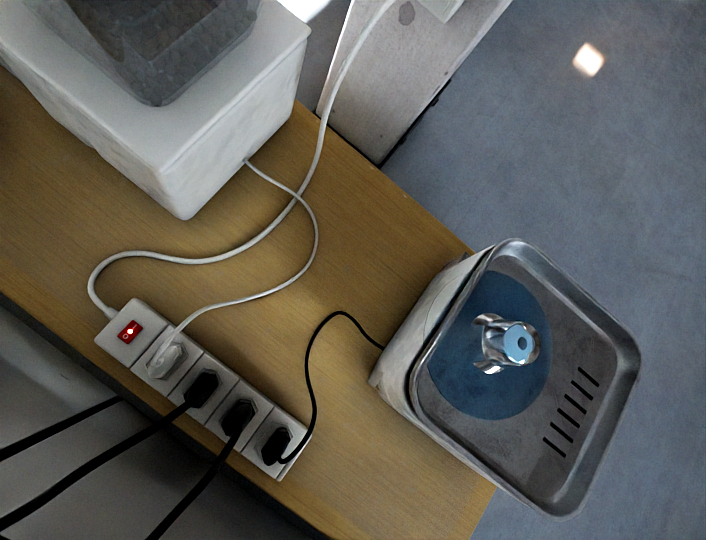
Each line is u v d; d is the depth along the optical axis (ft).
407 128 1.767
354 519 1.398
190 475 1.458
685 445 2.379
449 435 1.107
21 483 0.801
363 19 1.424
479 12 1.148
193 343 1.267
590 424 1.257
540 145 2.516
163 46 0.966
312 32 2.248
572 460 1.219
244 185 1.519
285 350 1.446
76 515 0.834
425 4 1.121
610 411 1.250
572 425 1.244
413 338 1.288
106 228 1.369
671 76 2.975
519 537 2.011
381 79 1.608
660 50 3.000
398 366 1.233
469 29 1.208
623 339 1.311
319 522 1.367
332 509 1.386
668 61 3.000
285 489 1.360
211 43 1.013
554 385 1.254
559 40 2.736
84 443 1.127
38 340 1.586
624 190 2.630
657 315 2.506
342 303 1.531
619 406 1.239
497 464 1.157
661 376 2.426
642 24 3.003
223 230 1.468
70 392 1.366
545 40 2.701
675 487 2.306
